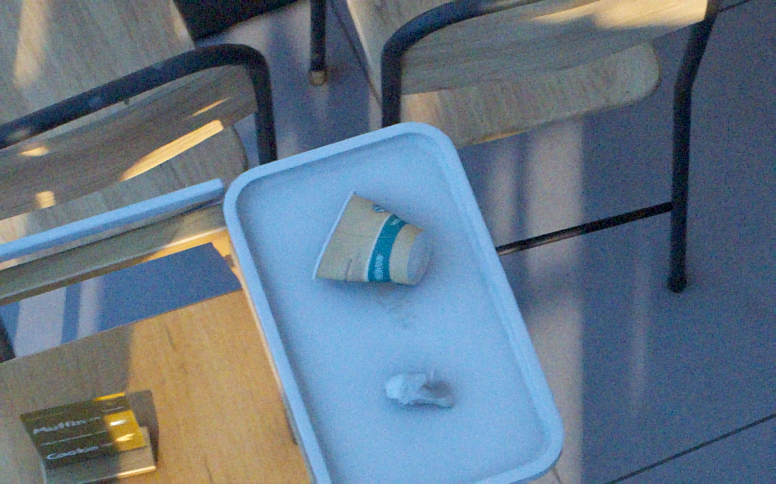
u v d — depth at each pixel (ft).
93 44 8.368
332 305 6.926
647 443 9.503
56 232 6.927
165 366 7.560
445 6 7.055
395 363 6.868
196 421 7.496
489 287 6.968
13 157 6.987
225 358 7.579
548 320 9.682
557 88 8.385
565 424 9.517
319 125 9.966
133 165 7.338
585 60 7.599
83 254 6.985
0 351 8.326
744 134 10.039
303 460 6.896
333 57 10.088
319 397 6.818
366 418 6.801
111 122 7.031
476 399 6.837
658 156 9.982
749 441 9.525
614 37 7.530
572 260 9.786
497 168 9.928
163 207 6.992
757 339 9.692
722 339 9.685
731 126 10.050
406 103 8.337
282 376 6.788
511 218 9.845
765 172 9.977
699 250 9.829
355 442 6.772
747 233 9.868
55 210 8.124
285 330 6.891
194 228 7.032
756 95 10.111
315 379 6.838
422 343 6.894
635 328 9.686
